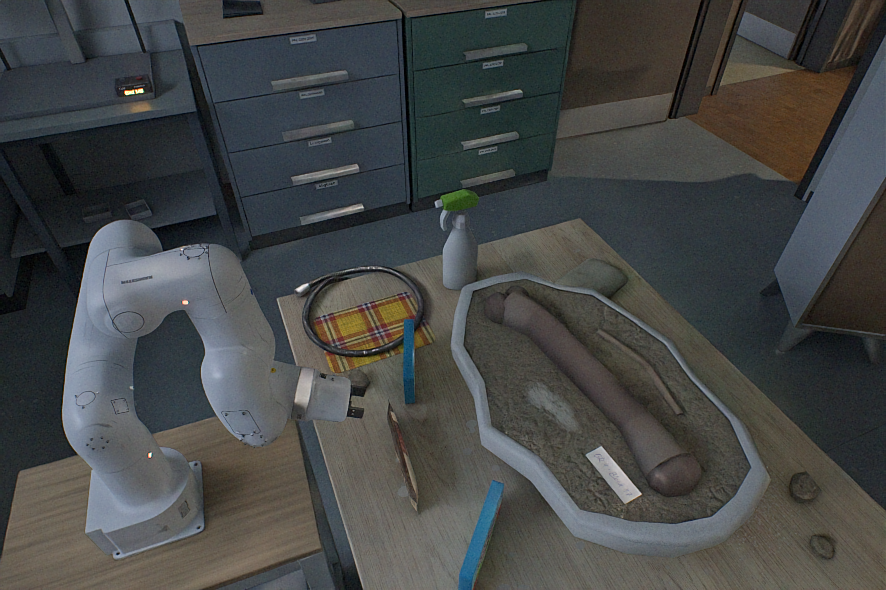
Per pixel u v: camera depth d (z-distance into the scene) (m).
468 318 1.026
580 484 0.785
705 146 3.429
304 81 2.201
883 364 2.154
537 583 0.810
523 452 0.817
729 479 0.790
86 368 0.735
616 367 0.941
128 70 2.226
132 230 0.672
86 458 0.719
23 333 2.271
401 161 2.643
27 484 0.919
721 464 0.808
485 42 2.434
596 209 2.927
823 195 2.036
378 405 1.040
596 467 0.803
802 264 2.122
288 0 2.319
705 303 2.403
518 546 0.849
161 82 2.194
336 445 0.978
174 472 0.849
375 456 0.962
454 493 0.912
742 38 4.856
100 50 2.347
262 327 0.713
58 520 0.875
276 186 2.472
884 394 2.049
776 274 2.335
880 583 0.811
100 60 2.305
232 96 2.163
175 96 2.097
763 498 0.906
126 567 0.823
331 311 1.224
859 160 1.832
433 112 2.548
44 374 2.115
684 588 0.806
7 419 1.966
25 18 2.229
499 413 0.873
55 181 2.649
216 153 2.865
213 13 2.190
